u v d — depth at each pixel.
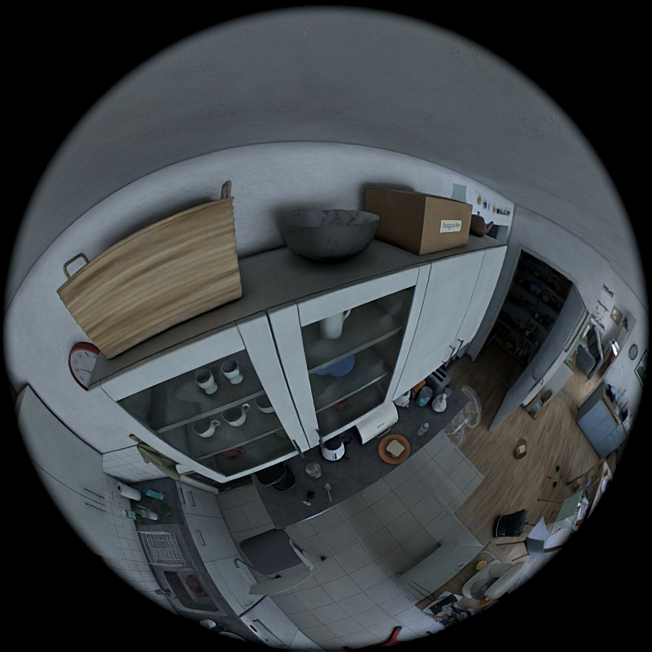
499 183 0.621
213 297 0.353
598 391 0.948
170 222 0.226
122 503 0.561
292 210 0.584
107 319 0.227
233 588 0.455
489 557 0.354
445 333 0.852
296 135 0.372
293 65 0.072
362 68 0.079
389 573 0.849
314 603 0.581
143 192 0.312
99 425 0.508
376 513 1.451
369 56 0.055
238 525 1.313
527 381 1.541
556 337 1.160
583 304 0.690
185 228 0.249
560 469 0.939
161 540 0.508
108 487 0.533
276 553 0.894
